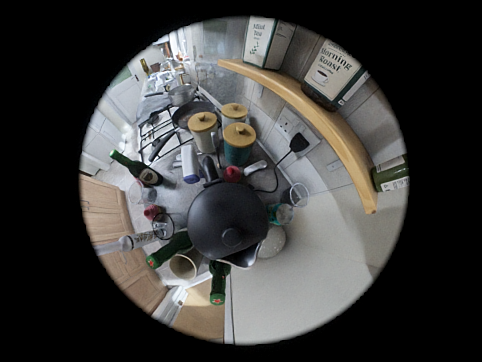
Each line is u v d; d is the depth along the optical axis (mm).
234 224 112
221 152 390
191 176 194
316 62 54
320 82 69
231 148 271
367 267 121
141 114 403
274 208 251
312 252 448
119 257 364
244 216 118
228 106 299
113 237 424
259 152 418
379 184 60
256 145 428
